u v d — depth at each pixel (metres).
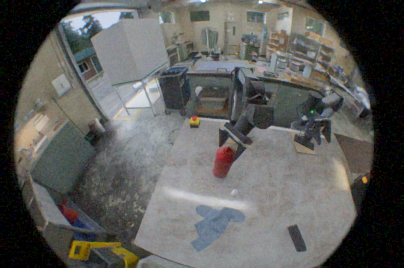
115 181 1.461
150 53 1.741
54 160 1.045
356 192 0.638
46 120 1.116
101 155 1.813
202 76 1.490
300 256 0.266
